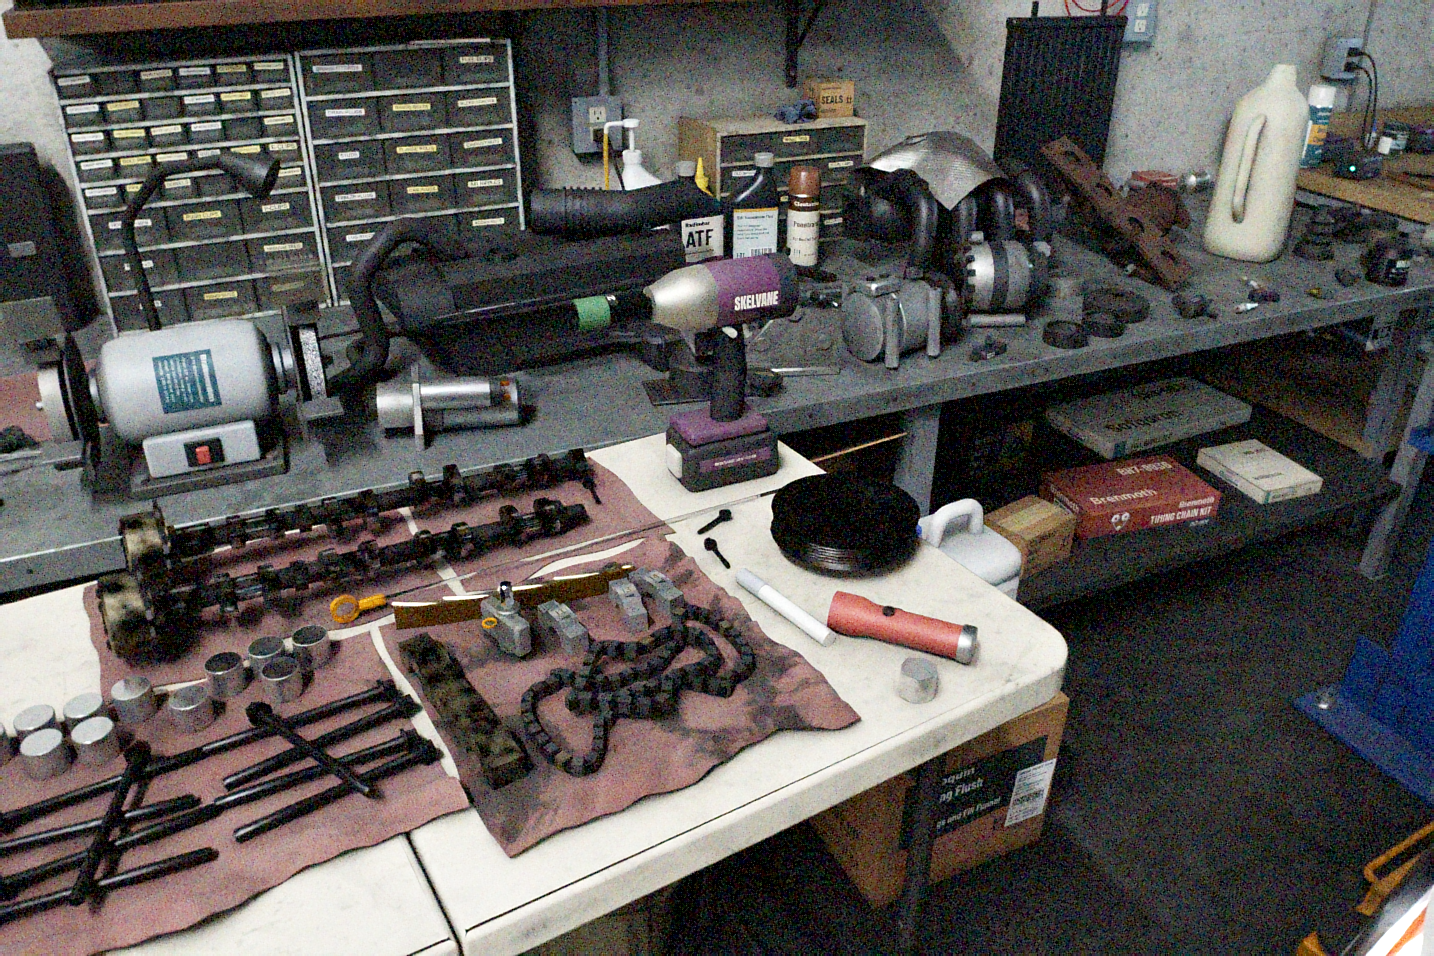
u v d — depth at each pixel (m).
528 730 0.878
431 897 0.744
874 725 0.903
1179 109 2.875
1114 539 2.336
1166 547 2.319
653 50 2.215
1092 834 1.955
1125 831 1.961
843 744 0.882
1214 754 2.138
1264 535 2.402
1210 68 2.858
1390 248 2.150
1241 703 2.275
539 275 1.676
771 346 1.726
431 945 0.708
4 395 1.655
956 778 1.743
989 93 2.601
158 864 0.746
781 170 2.440
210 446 1.384
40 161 1.841
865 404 1.688
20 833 0.782
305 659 0.953
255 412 1.400
